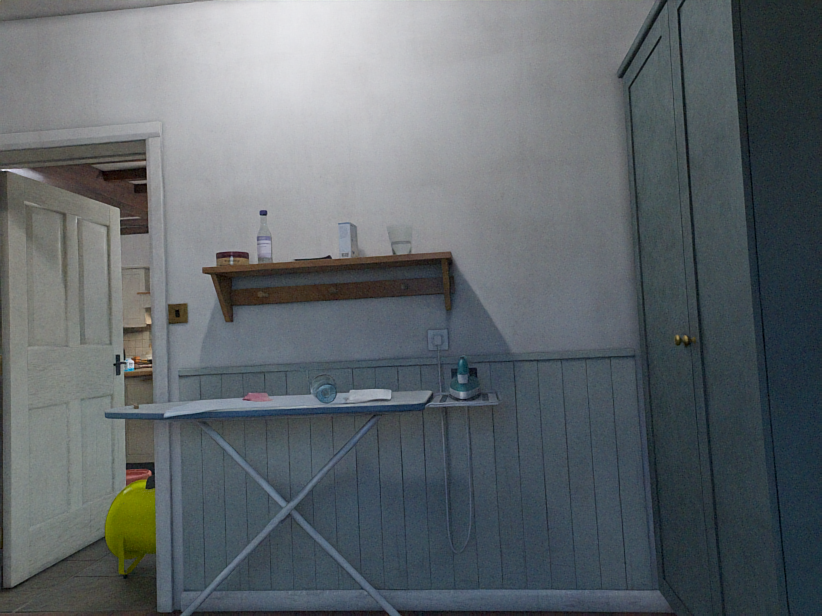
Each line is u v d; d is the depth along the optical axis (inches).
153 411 80.61
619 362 91.28
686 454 73.65
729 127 56.05
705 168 62.87
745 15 54.44
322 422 96.05
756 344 53.13
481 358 93.42
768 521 52.83
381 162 97.14
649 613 88.71
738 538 60.07
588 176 93.31
